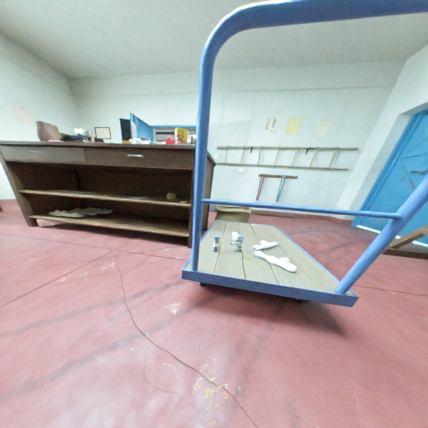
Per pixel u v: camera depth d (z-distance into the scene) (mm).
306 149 2388
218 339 432
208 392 318
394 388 347
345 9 201
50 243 989
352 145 2264
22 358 356
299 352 412
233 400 309
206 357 384
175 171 1013
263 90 2197
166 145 800
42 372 333
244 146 2467
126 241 1111
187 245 1114
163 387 321
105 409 285
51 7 1543
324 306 591
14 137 2111
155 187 1464
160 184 1442
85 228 1346
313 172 2494
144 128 2525
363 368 384
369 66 1924
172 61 2109
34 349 376
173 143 820
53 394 300
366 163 2162
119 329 442
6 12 1620
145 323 467
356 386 346
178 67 2208
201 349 402
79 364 352
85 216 1369
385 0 190
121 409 286
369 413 304
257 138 2452
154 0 1426
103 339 411
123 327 449
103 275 691
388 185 2005
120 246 1017
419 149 1729
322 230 1907
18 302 512
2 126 1989
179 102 2455
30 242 984
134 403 295
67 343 395
